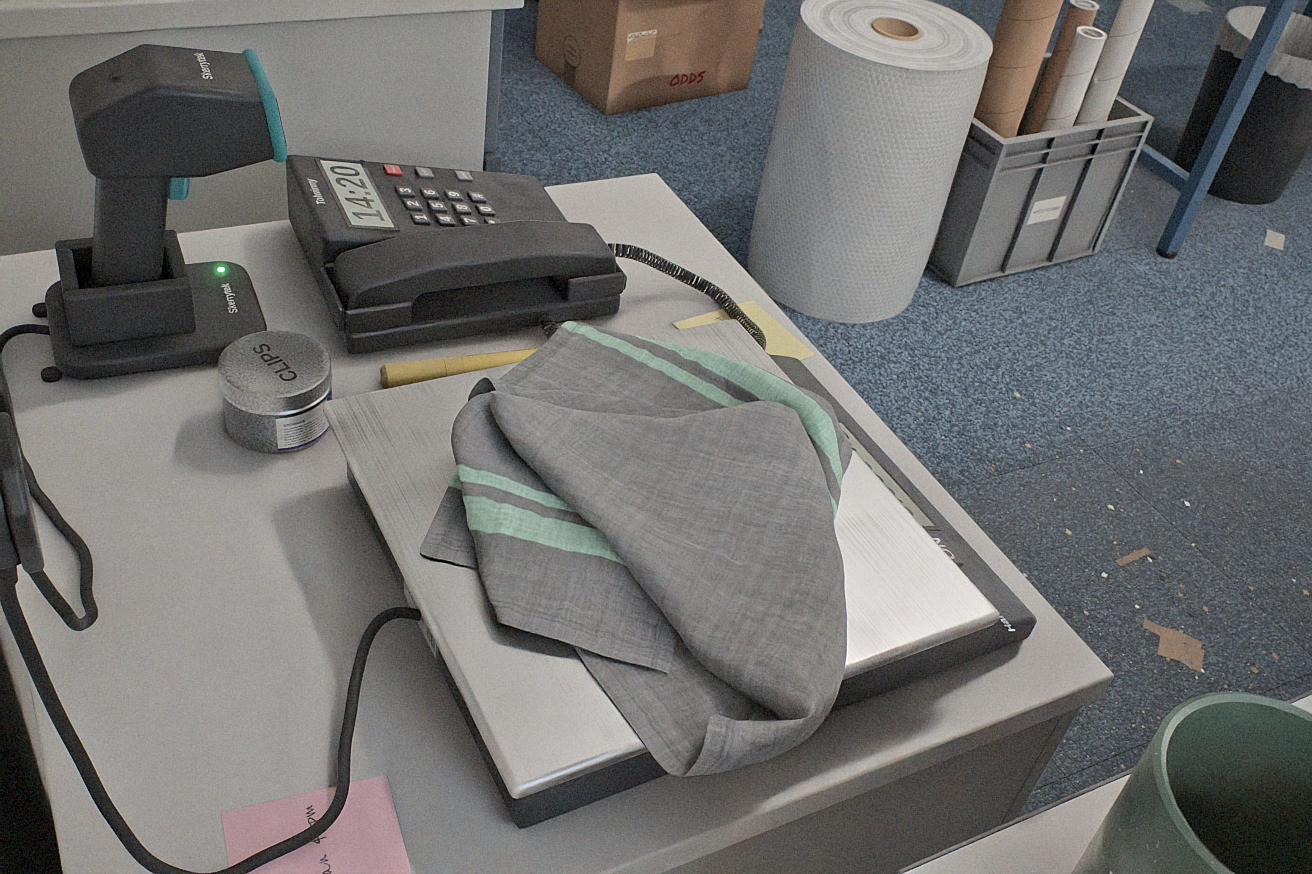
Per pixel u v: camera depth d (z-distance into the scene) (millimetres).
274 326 862
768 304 968
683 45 2844
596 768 565
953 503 821
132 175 735
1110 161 2487
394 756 618
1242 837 438
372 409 720
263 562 700
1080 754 1645
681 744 575
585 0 2767
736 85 3016
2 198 1043
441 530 653
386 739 625
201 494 733
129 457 748
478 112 1198
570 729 572
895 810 712
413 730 631
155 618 661
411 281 833
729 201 2620
